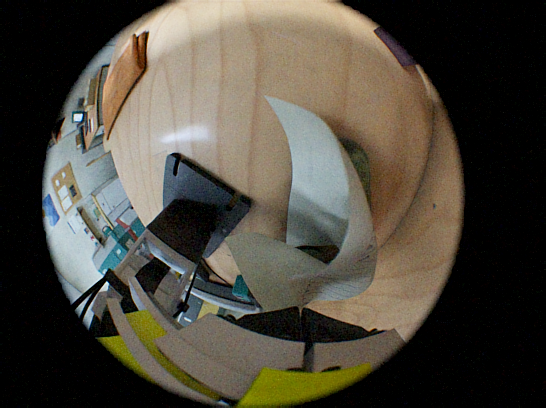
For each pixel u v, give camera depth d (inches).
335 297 2.79
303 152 2.74
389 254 4.93
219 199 5.73
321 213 4.08
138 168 6.33
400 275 2.88
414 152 2.13
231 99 3.55
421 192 2.52
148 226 4.39
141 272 2.73
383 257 5.54
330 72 2.19
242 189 5.67
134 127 4.52
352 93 2.38
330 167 2.16
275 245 5.06
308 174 3.27
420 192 2.62
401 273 2.87
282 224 6.43
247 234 5.44
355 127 3.10
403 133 2.10
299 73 2.57
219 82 3.17
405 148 2.39
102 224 42.51
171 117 4.14
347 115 2.96
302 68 2.42
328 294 2.97
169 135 4.68
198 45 1.99
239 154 4.76
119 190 50.91
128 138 5.01
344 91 2.47
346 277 2.20
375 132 2.84
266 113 3.69
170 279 3.71
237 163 5.00
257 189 5.52
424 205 2.19
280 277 4.03
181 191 5.98
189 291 4.50
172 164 5.11
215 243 8.15
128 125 4.43
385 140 2.80
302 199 4.65
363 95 2.23
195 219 6.26
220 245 8.94
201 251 5.51
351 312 6.14
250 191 5.65
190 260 4.88
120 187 51.62
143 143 5.11
